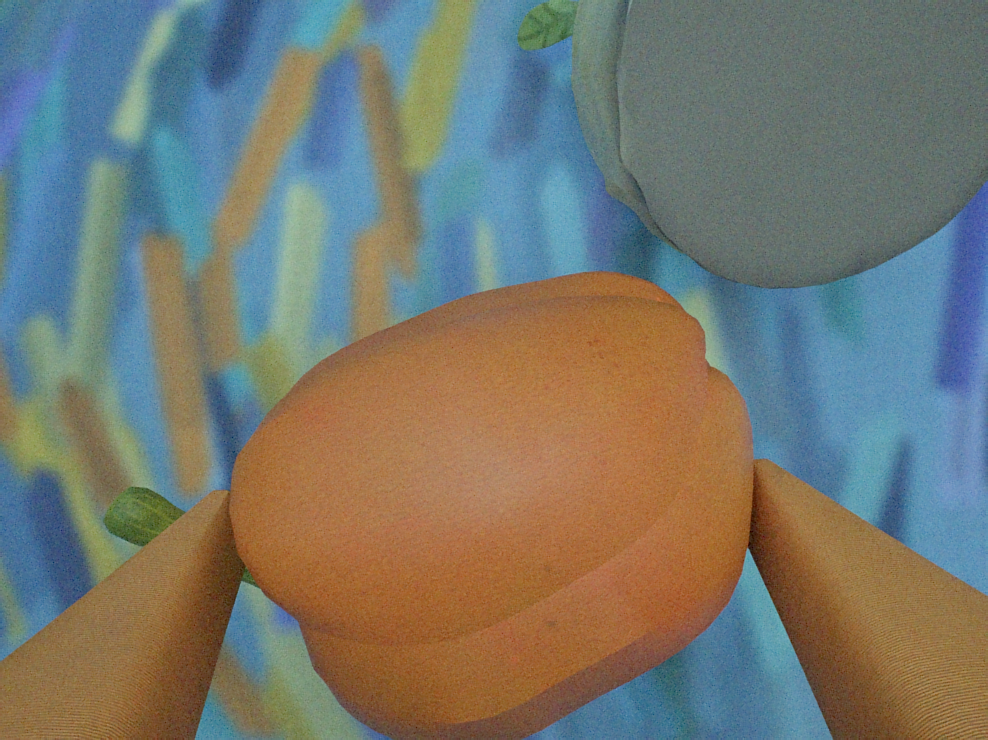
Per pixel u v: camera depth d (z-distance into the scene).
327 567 0.107
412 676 0.112
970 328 0.183
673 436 0.113
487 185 0.186
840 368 0.182
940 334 0.183
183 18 0.191
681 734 0.174
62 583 0.178
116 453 0.180
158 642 0.100
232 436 0.181
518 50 0.190
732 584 0.119
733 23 0.124
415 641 0.111
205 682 0.112
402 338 0.120
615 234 0.185
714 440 0.118
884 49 0.131
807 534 0.113
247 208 0.186
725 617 0.176
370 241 0.185
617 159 0.135
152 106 0.189
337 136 0.188
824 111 0.134
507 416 0.107
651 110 0.127
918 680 0.089
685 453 0.114
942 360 0.182
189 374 0.182
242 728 0.174
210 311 0.184
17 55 0.190
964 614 0.096
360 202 0.186
